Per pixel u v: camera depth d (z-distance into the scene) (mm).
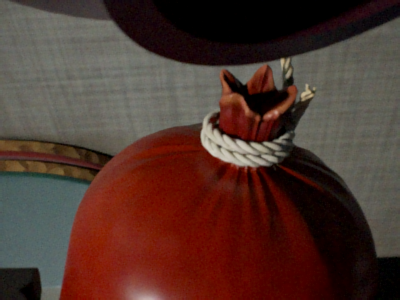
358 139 279
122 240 114
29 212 288
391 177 302
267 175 120
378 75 248
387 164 294
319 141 279
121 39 230
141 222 115
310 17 90
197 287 110
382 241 350
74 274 120
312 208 118
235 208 114
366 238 123
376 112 265
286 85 128
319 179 124
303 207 118
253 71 244
